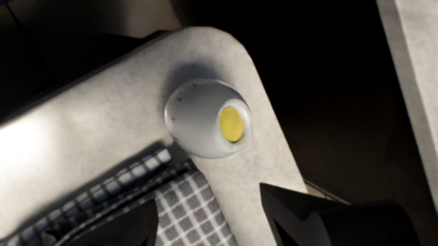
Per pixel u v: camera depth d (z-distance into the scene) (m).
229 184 0.368
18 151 0.300
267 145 0.373
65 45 1.006
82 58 1.026
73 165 0.316
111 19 1.030
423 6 0.401
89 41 1.023
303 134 0.753
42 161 0.307
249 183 0.375
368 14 0.446
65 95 0.303
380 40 0.451
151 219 0.162
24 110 0.304
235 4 0.715
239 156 0.365
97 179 0.324
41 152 0.305
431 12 0.406
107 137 0.320
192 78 0.334
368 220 0.098
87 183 0.322
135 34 1.058
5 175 0.300
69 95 0.304
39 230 0.299
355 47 0.494
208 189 0.293
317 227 0.104
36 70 0.995
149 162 0.313
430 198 0.524
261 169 0.376
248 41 0.747
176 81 0.330
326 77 0.584
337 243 0.096
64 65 1.015
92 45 1.028
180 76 0.330
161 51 0.320
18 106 0.377
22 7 0.957
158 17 1.070
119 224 0.141
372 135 0.561
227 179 0.366
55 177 0.313
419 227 0.582
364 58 0.490
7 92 0.984
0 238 0.308
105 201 0.297
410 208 0.576
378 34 0.448
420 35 0.407
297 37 0.595
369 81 0.505
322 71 0.584
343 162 0.676
